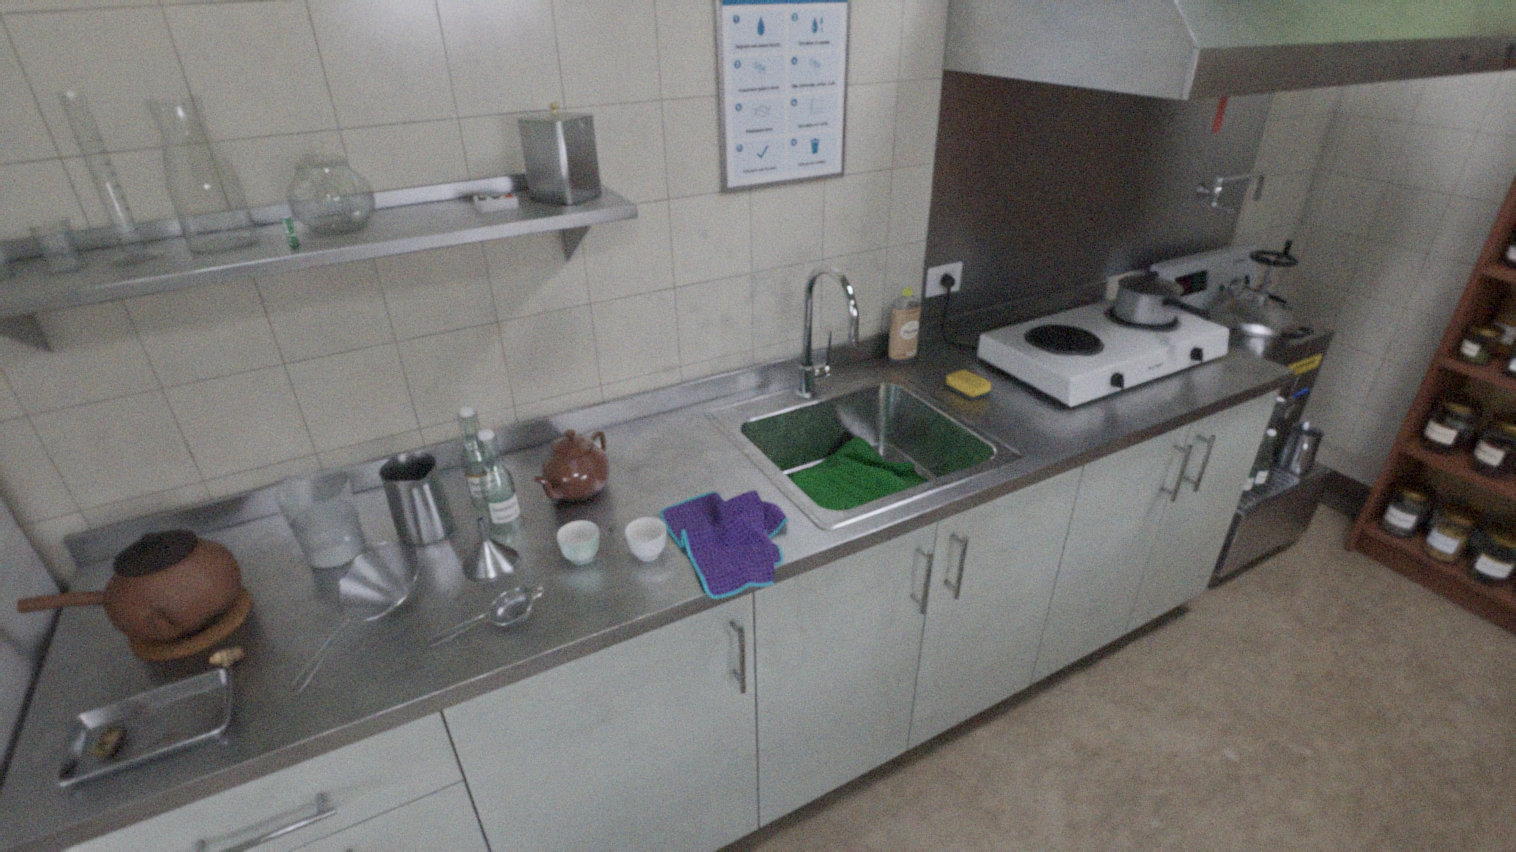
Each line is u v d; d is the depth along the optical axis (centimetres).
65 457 131.7
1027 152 207.6
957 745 208.1
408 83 132.2
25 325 116.6
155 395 134.4
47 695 112.4
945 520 158.3
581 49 143.2
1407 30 159.1
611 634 124.7
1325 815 187.6
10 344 120.9
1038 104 202.0
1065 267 236.1
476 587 132.9
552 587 132.7
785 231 182.5
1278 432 262.6
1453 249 250.0
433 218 131.4
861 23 168.0
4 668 112.3
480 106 139.3
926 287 211.2
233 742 105.4
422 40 130.3
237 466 146.4
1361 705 216.2
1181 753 204.3
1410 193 256.7
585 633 123.2
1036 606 193.5
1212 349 204.3
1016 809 191.4
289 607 128.8
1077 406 186.3
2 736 107.0
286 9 119.5
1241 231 274.6
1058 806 191.8
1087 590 203.2
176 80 116.8
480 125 140.7
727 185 169.2
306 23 121.5
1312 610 249.7
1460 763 198.8
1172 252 259.3
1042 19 154.9
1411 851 178.7
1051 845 183.1
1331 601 253.1
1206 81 133.4
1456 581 248.6
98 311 124.9
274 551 141.8
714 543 141.5
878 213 193.3
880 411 201.0
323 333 143.5
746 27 155.4
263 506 150.2
